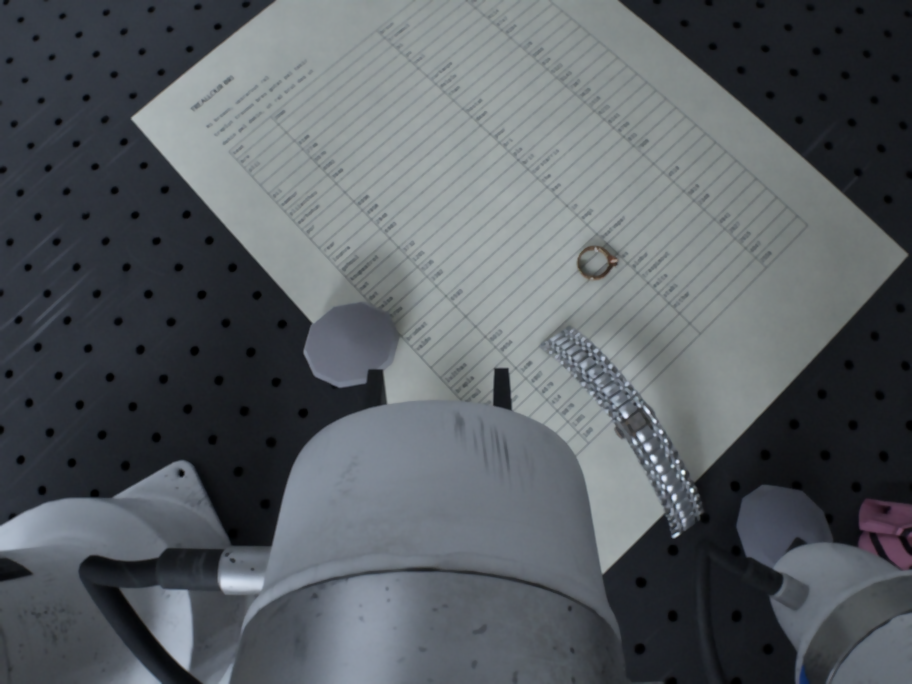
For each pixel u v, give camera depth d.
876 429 0.378
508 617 0.105
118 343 0.412
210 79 0.448
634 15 0.442
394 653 0.099
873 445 0.376
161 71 0.456
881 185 0.409
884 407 0.380
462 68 0.440
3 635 0.210
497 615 0.105
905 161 0.411
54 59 0.460
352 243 0.417
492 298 0.405
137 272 0.421
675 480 0.350
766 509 0.342
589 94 0.431
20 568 0.244
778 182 0.412
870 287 0.395
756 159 0.416
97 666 0.259
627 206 0.413
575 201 0.416
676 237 0.408
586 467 0.382
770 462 0.377
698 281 0.401
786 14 0.438
